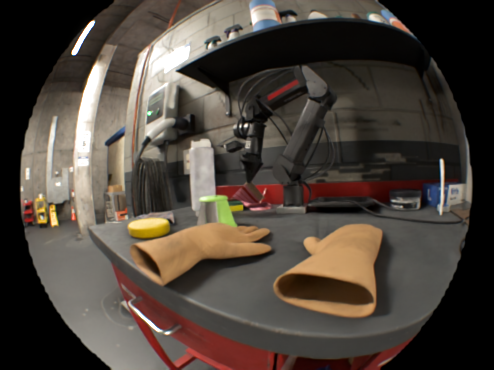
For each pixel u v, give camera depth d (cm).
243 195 67.1
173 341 76.5
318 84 41.4
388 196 50.4
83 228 259.5
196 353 54.6
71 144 407.8
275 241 30.6
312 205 49.4
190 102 93.2
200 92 89.4
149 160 94.1
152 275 18.1
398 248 18.0
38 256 87.3
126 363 37.5
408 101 42.0
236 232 27.2
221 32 80.8
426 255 12.5
